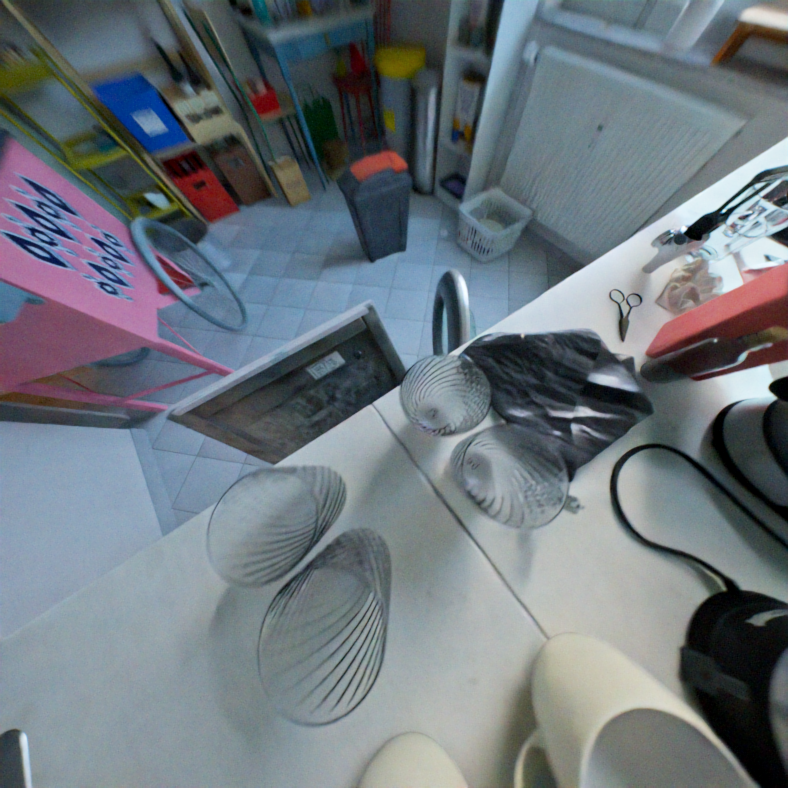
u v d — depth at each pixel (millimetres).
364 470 246
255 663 193
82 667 195
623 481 236
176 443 1156
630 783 148
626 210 1065
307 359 508
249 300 1480
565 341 256
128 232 859
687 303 301
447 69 1206
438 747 157
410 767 142
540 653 173
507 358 257
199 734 179
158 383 1280
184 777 171
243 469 1102
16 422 802
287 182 1662
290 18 1216
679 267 322
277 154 1910
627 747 158
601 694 131
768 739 141
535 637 194
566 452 225
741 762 158
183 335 1394
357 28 1311
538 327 306
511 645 193
